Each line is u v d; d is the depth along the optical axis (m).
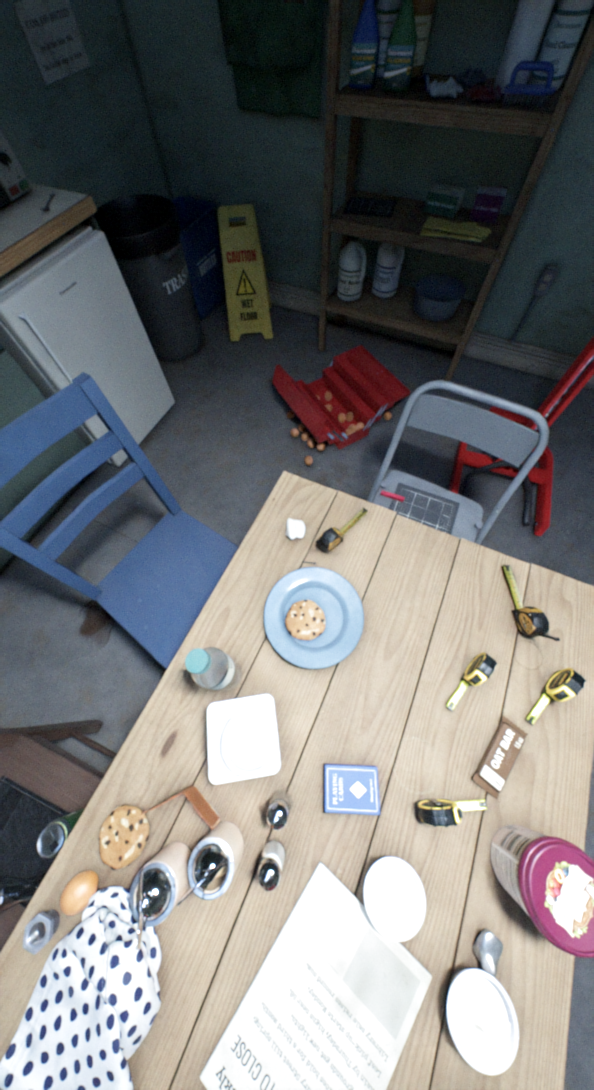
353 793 0.556
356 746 0.601
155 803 0.577
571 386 1.248
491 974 0.458
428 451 1.822
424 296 1.899
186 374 2.172
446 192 1.529
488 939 0.473
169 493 1.100
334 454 1.840
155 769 0.598
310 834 0.550
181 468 1.842
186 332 2.106
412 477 1.198
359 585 0.730
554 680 0.615
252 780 0.586
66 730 1.090
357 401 1.893
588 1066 0.905
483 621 0.686
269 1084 0.437
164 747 0.613
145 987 0.460
